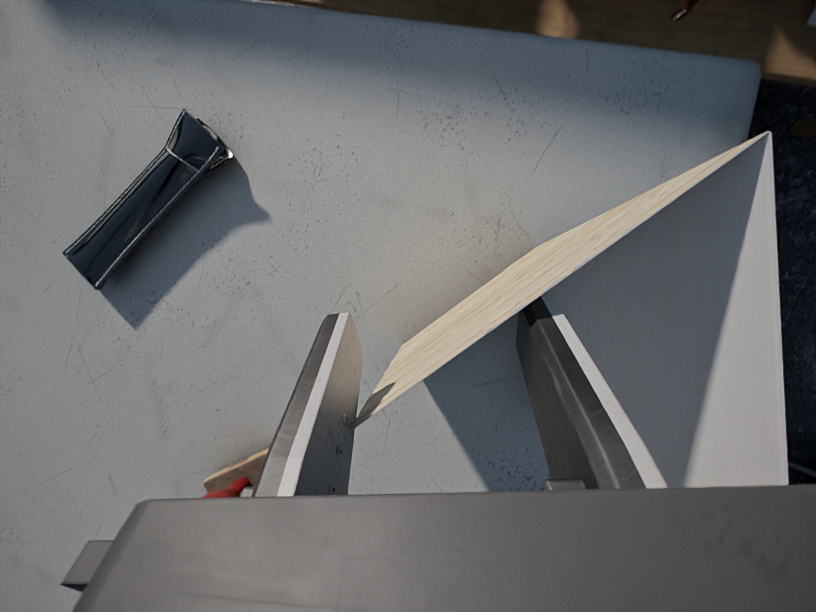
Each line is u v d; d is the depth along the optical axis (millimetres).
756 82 245
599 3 701
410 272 268
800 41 671
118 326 290
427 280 267
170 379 288
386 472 274
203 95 279
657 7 692
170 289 286
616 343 157
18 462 302
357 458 275
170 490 290
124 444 293
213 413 285
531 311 94
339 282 273
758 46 678
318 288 275
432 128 264
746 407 93
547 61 256
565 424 69
